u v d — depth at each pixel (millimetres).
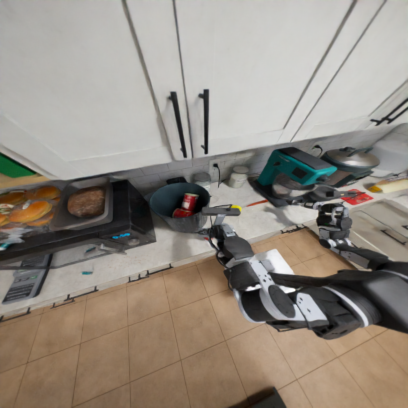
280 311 194
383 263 389
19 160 283
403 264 355
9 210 417
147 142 320
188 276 1311
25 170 320
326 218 534
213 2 171
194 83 239
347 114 429
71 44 172
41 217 440
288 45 235
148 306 1156
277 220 761
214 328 1050
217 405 814
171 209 733
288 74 276
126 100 238
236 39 210
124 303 1175
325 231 537
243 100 297
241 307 236
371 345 966
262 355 947
